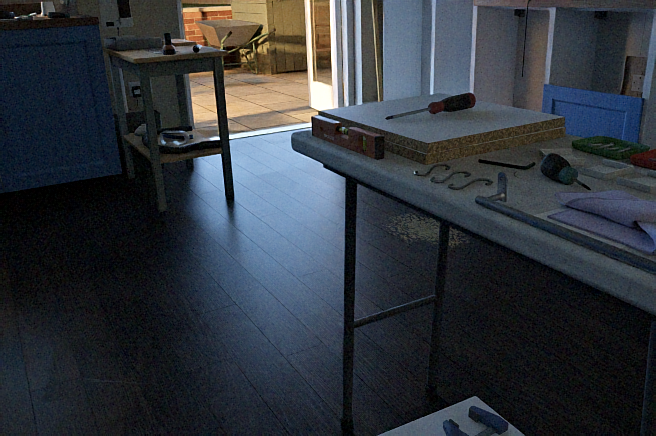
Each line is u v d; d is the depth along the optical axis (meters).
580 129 3.258
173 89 4.086
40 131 3.206
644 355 1.787
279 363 1.812
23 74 3.090
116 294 2.261
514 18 3.915
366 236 2.697
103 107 3.314
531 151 1.072
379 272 2.358
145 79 2.861
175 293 2.252
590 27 3.422
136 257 2.569
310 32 5.254
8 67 3.049
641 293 0.625
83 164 3.357
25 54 3.068
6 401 1.686
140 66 2.833
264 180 3.527
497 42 3.905
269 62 7.685
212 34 7.554
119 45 3.155
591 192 0.849
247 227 2.846
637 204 0.735
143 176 3.687
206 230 2.829
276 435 1.522
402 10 4.654
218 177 3.614
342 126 1.224
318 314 2.073
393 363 1.792
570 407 1.583
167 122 4.131
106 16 3.749
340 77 4.914
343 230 2.772
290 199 3.198
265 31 7.602
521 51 3.967
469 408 1.497
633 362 1.757
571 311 2.035
